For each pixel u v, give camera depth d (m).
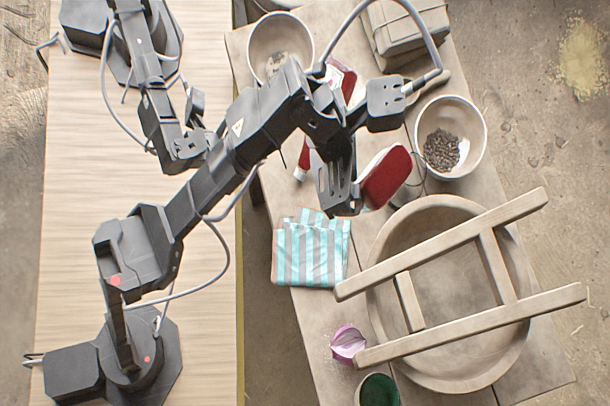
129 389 1.015
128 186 1.148
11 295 1.631
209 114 1.190
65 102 1.184
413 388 0.997
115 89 1.195
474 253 1.005
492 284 0.914
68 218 1.129
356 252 1.054
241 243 1.537
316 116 0.562
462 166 1.067
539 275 1.686
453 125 1.086
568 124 1.795
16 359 1.591
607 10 1.883
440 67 0.552
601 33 1.865
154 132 0.790
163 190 1.149
